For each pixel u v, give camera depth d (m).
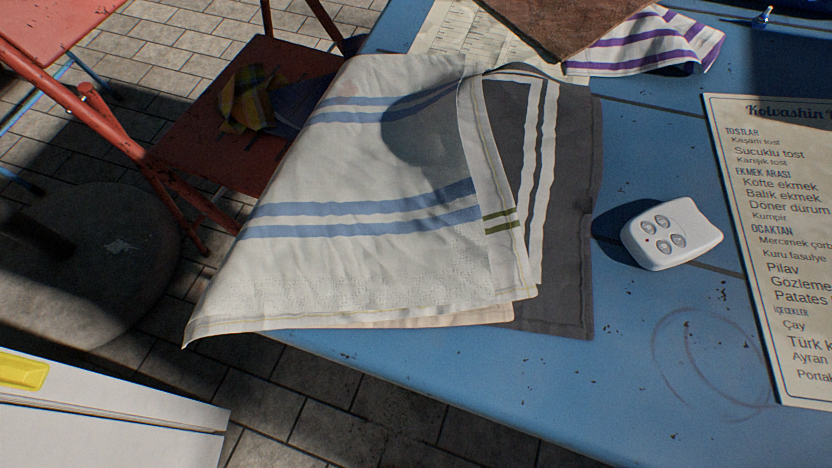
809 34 0.405
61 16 0.531
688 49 0.371
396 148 0.350
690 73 0.388
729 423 0.252
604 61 0.396
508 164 0.303
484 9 0.443
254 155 0.729
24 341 0.983
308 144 0.359
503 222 0.305
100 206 1.142
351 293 0.295
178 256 1.135
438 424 0.927
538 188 0.303
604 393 0.262
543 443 0.902
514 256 0.302
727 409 0.255
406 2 0.455
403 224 0.320
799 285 0.288
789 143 0.344
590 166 0.303
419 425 0.928
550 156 0.305
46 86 0.523
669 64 0.370
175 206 0.873
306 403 0.959
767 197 0.321
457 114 0.318
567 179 0.303
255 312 0.291
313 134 0.364
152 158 0.616
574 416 0.257
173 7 1.680
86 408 0.579
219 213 0.694
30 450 0.486
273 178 0.350
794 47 0.398
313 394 0.967
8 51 0.495
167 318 1.069
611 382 0.265
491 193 0.305
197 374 1.000
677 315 0.283
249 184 0.700
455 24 0.434
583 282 0.296
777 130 0.351
